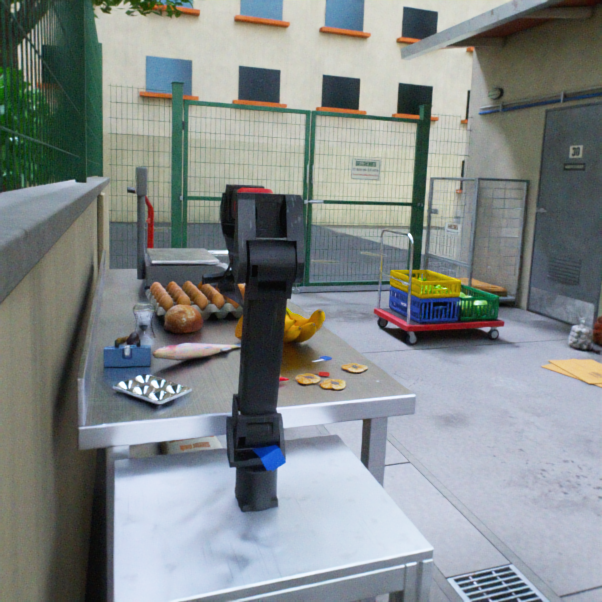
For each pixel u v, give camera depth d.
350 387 1.080
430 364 3.906
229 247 0.986
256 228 0.725
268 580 0.651
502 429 2.904
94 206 2.336
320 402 1.001
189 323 1.397
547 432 2.891
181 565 0.670
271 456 0.790
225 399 0.997
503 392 3.430
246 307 0.732
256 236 0.727
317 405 0.993
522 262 5.818
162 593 0.624
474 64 6.590
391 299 4.789
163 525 0.744
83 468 1.573
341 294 6.188
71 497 1.185
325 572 0.672
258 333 0.733
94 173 4.073
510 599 1.712
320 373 1.145
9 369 0.526
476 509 2.175
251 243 0.702
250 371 0.753
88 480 1.817
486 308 4.573
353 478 0.882
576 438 2.835
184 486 0.839
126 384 1.030
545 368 3.919
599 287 4.881
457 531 2.034
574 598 1.722
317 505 0.805
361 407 1.022
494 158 6.246
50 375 0.836
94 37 4.162
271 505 0.794
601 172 4.863
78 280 1.412
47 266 0.806
